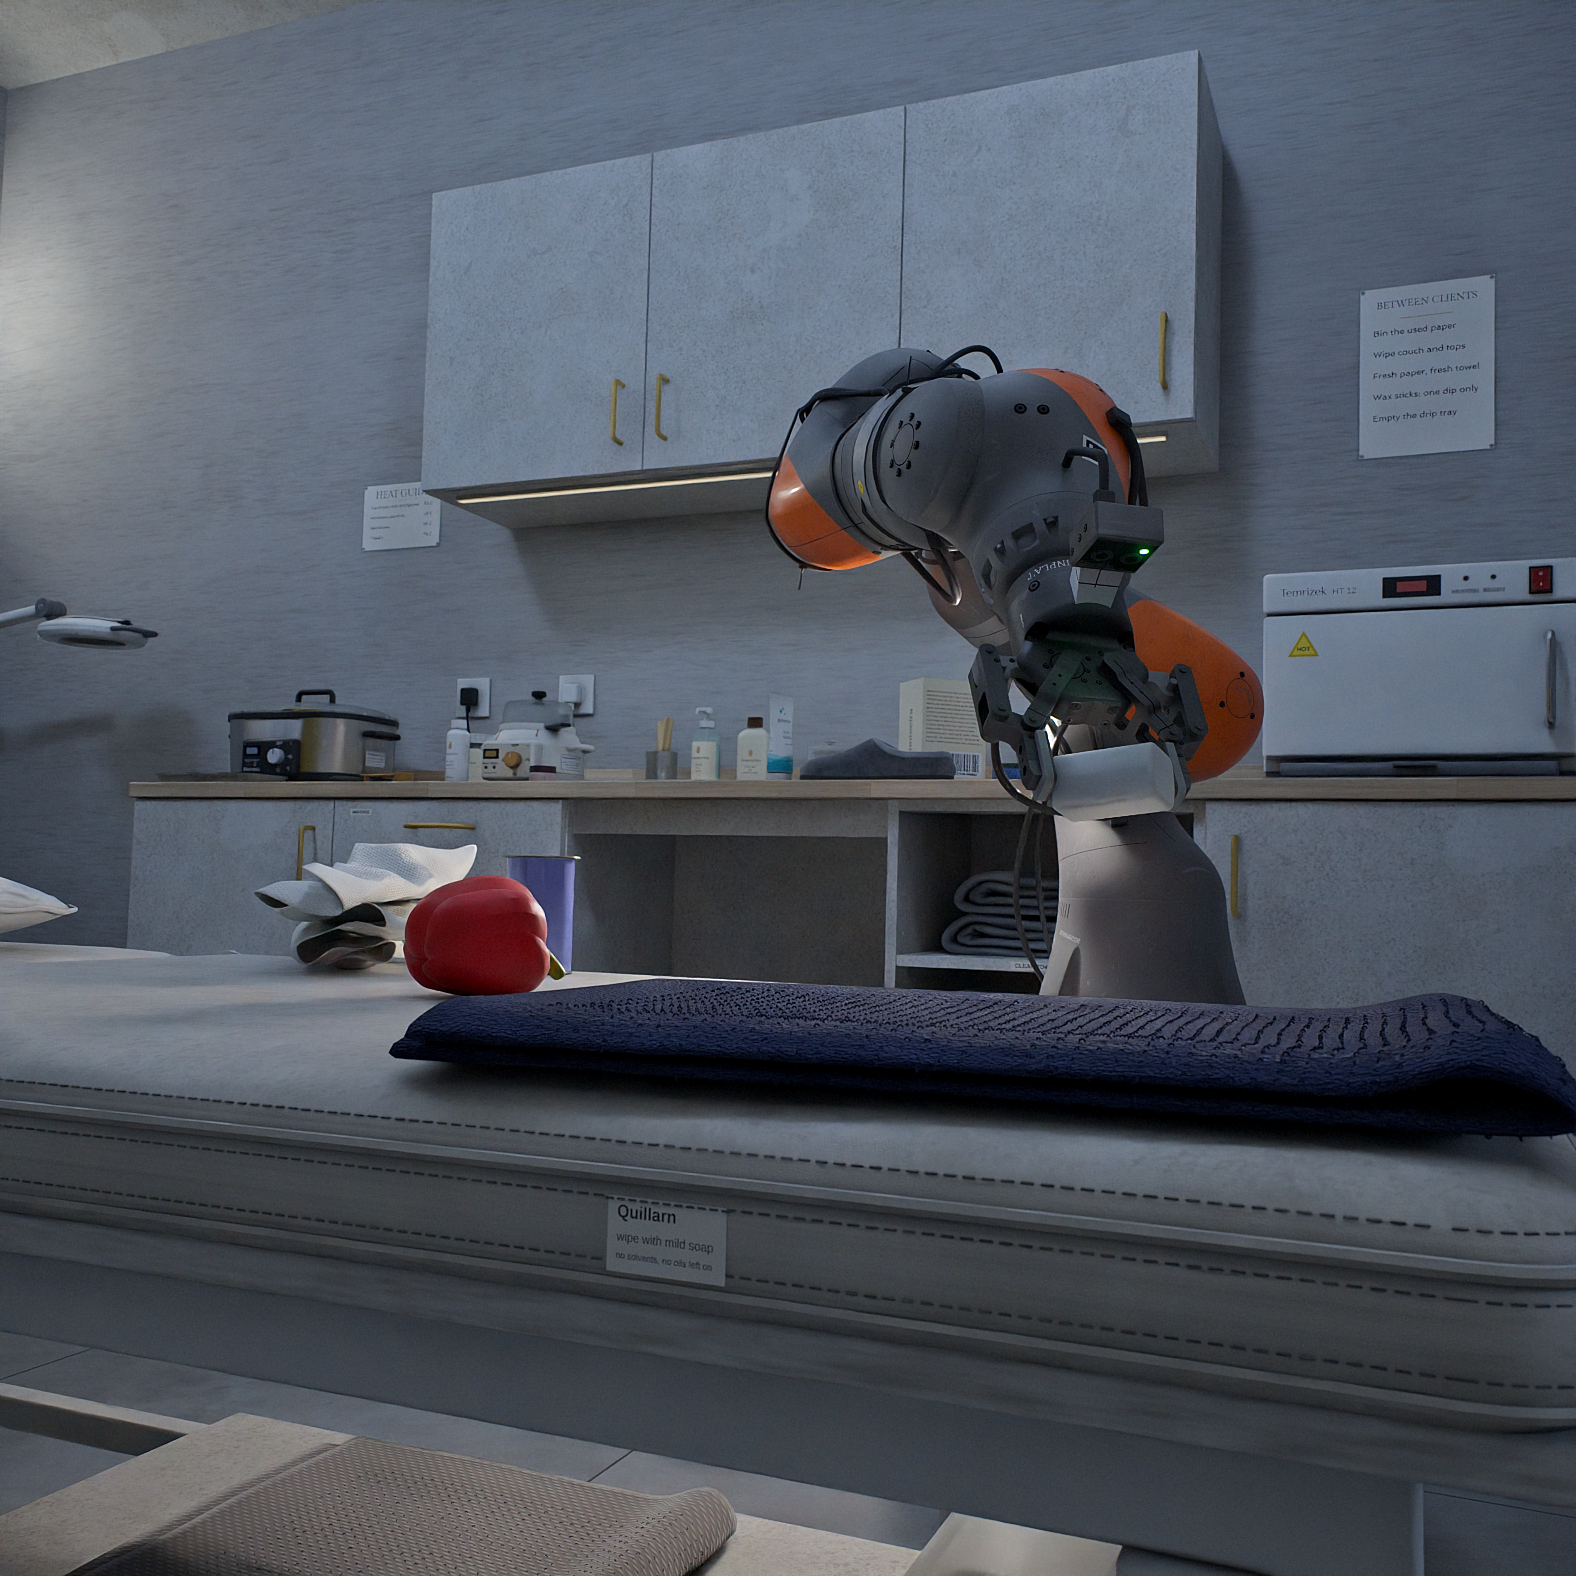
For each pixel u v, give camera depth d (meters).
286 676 3.493
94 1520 1.140
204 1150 0.600
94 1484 1.206
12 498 3.879
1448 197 2.582
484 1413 0.605
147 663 3.661
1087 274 2.486
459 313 2.976
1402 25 2.632
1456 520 2.541
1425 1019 0.596
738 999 0.707
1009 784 1.522
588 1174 0.529
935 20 2.974
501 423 2.919
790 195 2.710
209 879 2.941
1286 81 2.702
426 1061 0.627
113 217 3.808
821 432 1.365
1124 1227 0.457
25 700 3.811
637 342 2.813
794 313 2.690
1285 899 2.164
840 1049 0.538
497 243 2.952
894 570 2.926
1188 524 2.713
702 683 3.072
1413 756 2.213
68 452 3.813
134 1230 0.628
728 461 2.721
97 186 3.837
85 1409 1.418
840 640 2.960
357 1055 0.641
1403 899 2.103
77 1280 0.693
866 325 2.634
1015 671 0.909
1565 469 2.482
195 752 3.583
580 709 3.169
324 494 3.487
